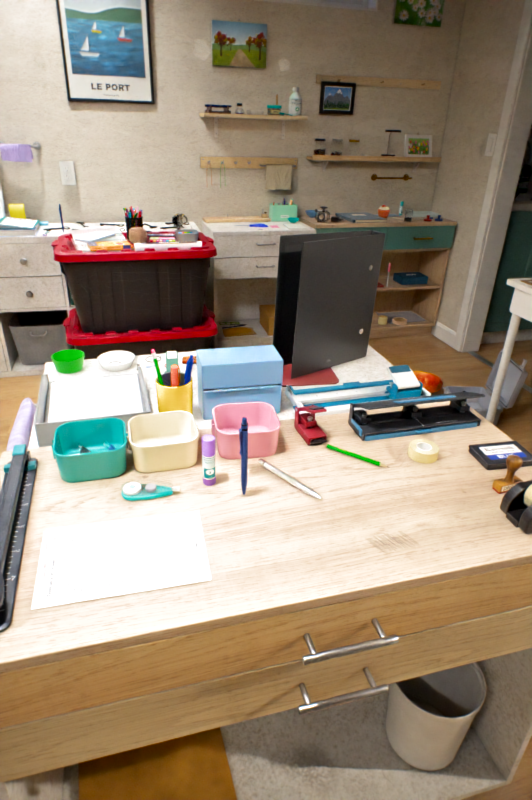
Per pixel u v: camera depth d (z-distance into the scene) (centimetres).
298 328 120.6
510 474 85.9
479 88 304.5
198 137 303.3
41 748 65.5
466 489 87.4
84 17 264.4
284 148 318.3
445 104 331.7
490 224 307.2
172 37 278.6
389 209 353.3
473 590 74.5
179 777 109.6
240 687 70.5
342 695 72.1
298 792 108.9
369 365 136.1
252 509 81.3
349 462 93.4
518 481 86.9
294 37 293.4
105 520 78.2
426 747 108.6
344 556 73.1
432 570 71.2
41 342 293.2
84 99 279.4
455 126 328.2
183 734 71.9
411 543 75.7
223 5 278.2
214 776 110.0
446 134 337.5
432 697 124.4
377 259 128.4
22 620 62.4
